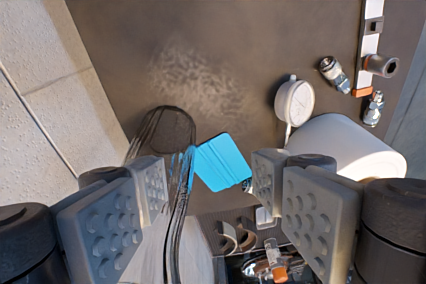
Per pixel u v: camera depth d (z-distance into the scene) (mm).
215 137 266
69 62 277
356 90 232
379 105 226
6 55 171
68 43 276
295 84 197
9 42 174
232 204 363
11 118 173
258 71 221
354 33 196
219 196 346
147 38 189
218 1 174
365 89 229
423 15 183
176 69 213
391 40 201
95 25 175
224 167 297
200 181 320
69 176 251
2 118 163
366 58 201
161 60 205
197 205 357
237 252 899
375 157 175
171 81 221
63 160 244
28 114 195
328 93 242
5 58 170
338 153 196
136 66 206
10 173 164
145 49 196
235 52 206
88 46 186
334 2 176
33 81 206
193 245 972
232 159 290
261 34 196
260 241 859
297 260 909
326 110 257
